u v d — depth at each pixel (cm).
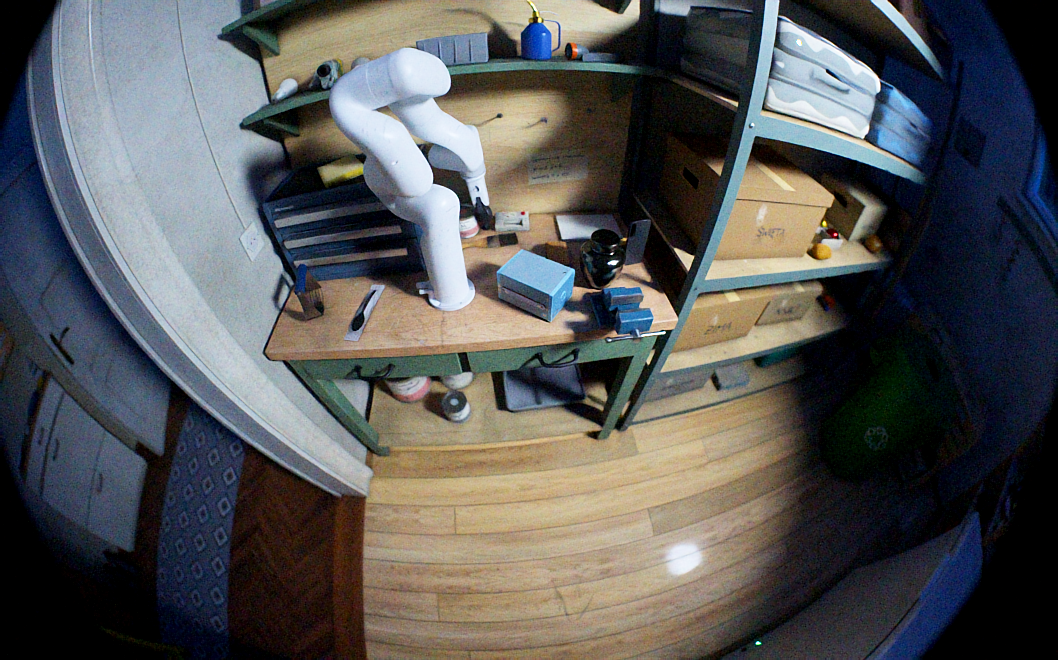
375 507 119.0
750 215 75.3
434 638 78.0
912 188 110.3
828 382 149.4
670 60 84.8
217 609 57.4
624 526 113.4
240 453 126.6
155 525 75.1
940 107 63.7
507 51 78.8
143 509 77.9
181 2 26.8
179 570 62.8
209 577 69.4
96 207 21.9
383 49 73.1
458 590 95.1
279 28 60.1
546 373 150.3
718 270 82.6
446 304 85.3
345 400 106.8
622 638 76.6
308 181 83.0
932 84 62.1
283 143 88.6
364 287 92.2
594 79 86.2
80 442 46.7
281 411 78.7
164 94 34.2
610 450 139.6
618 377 110.7
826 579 68.4
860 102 48.7
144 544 60.9
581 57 70.5
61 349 45.5
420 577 98.0
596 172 108.2
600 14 72.2
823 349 167.7
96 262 26.2
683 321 90.5
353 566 97.1
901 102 44.7
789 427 134.6
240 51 56.2
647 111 95.3
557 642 78.0
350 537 106.7
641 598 89.0
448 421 137.0
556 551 107.7
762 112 52.5
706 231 71.2
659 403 145.0
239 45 54.9
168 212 42.9
